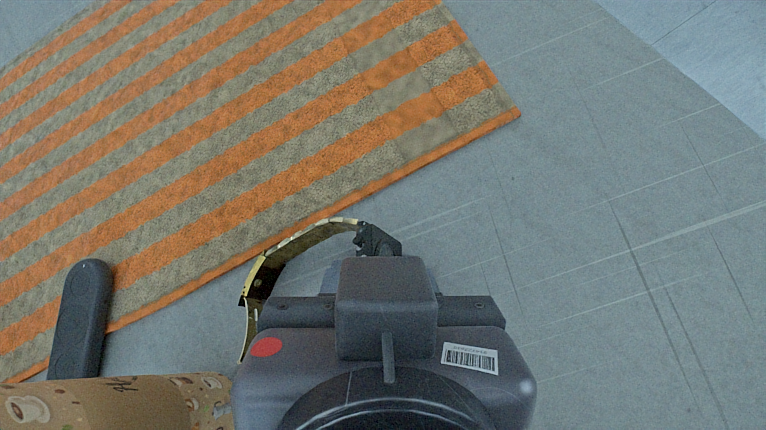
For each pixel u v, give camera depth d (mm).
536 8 276
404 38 295
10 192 371
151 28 384
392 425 95
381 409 94
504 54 272
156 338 282
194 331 275
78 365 274
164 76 357
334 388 100
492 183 248
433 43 286
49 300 316
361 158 274
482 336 130
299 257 270
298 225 272
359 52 302
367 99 287
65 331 283
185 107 338
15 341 314
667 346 197
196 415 207
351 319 112
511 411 111
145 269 298
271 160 295
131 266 303
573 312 214
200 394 219
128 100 362
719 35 991
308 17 329
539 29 271
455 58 277
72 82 395
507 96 258
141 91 360
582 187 232
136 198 322
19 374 302
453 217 248
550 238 229
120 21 403
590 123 242
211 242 288
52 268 326
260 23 342
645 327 202
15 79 428
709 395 186
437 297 157
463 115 262
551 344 212
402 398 94
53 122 384
